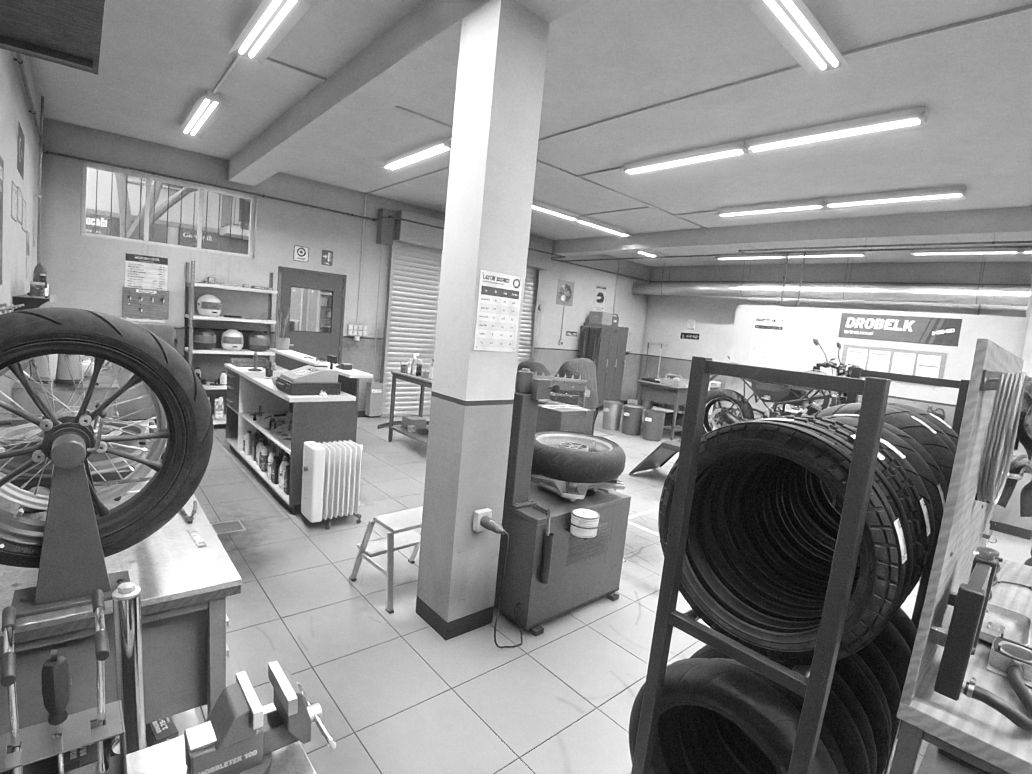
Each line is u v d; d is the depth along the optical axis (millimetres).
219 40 3240
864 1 2297
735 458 1513
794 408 6253
